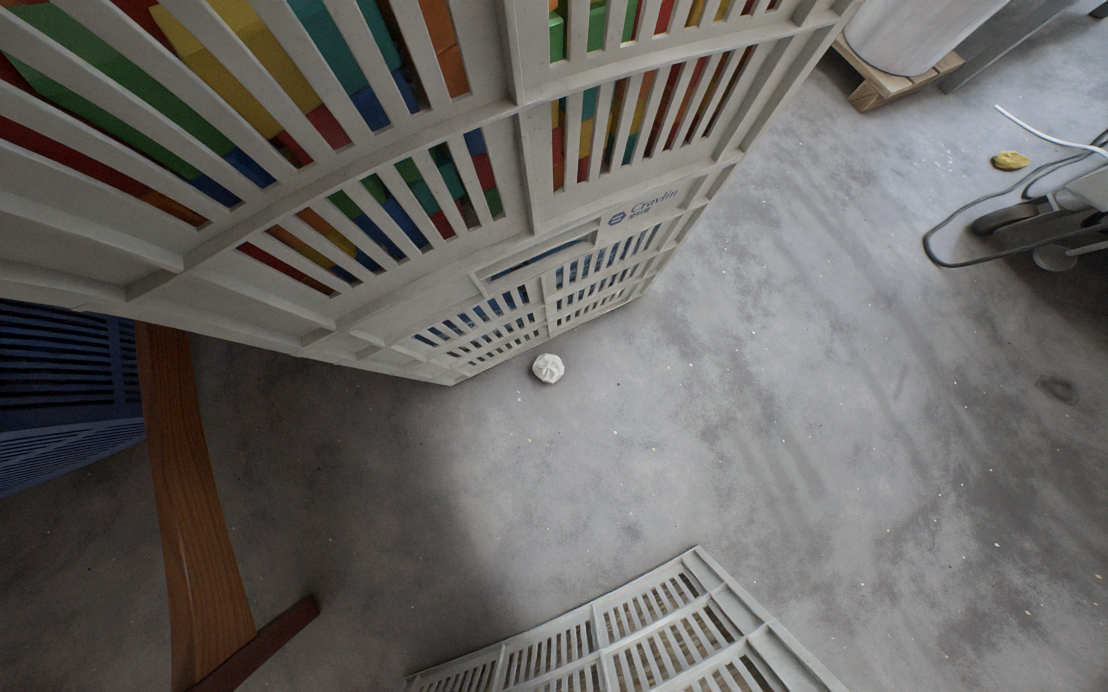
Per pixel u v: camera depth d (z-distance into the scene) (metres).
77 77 0.061
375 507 0.513
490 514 0.511
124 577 0.478
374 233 0.182
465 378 0.549
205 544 0.363
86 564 0.484
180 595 0.324
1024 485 0.501
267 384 0.562
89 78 0.062
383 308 0.212
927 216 0.639
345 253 0.161
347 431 0.543
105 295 0.097
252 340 0.167
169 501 0.350
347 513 0.510
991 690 0.433
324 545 0.496
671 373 0.562
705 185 0.283
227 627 0.342
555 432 0.541
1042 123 0.702
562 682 0.334
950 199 0.651
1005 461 0.511
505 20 0.086
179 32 0.074
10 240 0.081
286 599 0.471
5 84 0.061
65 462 0.479
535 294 0.351
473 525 0.507
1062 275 0.601
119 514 0.502
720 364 0.565
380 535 0.502
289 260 0.141
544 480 0.524
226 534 0.395
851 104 0.718
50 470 0.484
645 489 0.518
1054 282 0.597
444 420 0.547
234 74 0.070
